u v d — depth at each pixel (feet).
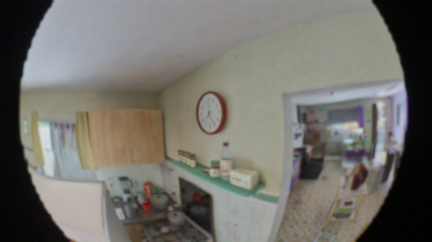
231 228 2.438
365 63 0.758
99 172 3.859
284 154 1.812
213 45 2.422
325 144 14.381
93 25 1.067
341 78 1.123
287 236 3.876
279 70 1.872
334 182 7.257
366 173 2.466
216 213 2.872
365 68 0.775
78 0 0.440
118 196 4.014
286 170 1.887
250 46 2.263
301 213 5.467
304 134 15.046
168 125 4.947
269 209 1.824
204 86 3.285
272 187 1.876
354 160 7.952
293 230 4.184
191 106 3.714
